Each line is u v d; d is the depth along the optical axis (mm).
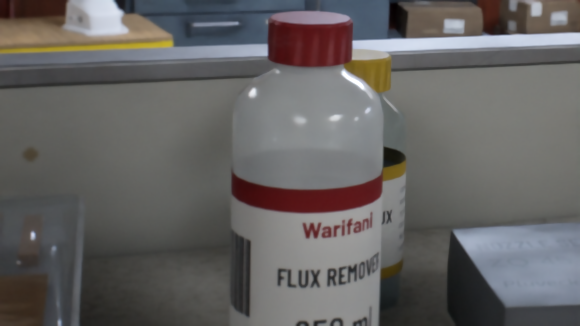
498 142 856
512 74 852
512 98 854
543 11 5570
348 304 563
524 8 5552
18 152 753
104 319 686
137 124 774
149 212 784
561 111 868
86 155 766
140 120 774
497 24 5871
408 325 692
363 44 836
